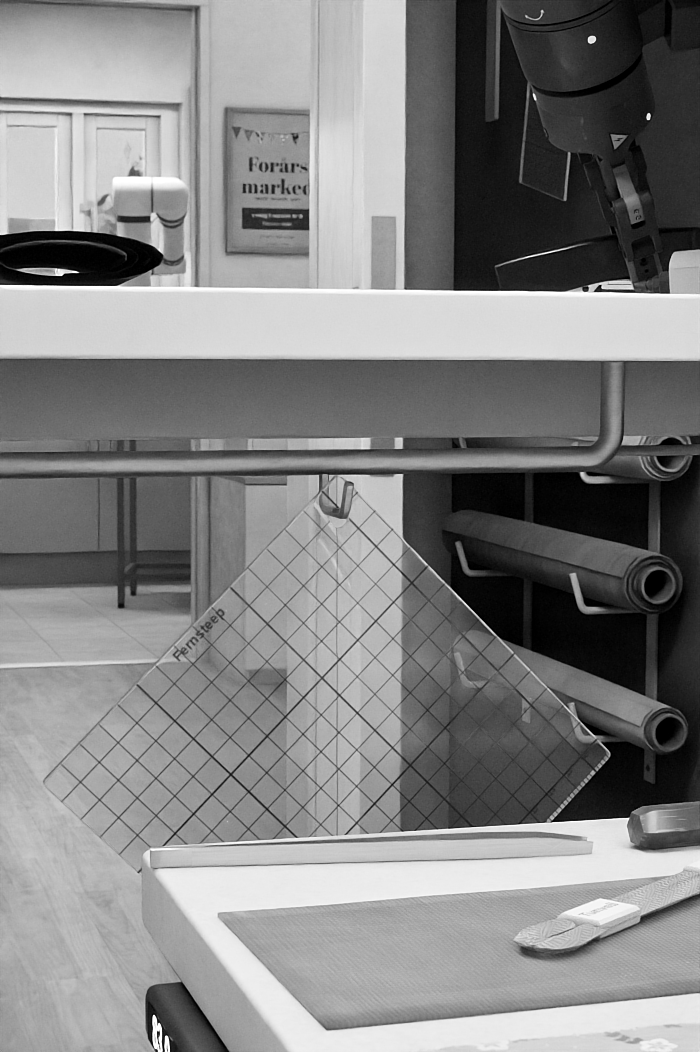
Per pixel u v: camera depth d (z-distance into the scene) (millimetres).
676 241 1440
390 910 627
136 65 9138
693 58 2143
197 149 6532
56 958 3423
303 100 6584
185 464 791
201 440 6571
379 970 566
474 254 2807
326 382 1067
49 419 1030
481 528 2582
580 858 697
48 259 990
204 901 640
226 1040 576
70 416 1033
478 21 2774
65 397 1031
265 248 6575
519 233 2641
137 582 8806
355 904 634
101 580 8766
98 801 775
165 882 665
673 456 2143
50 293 717
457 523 2668
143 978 3318
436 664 806
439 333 757
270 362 1058
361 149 1932
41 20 9010
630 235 1375
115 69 9115
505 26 2675
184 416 1048
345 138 2185
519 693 817
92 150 9233
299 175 6594
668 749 2128
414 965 571
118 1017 3122
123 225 7980
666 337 781
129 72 9133
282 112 6553
